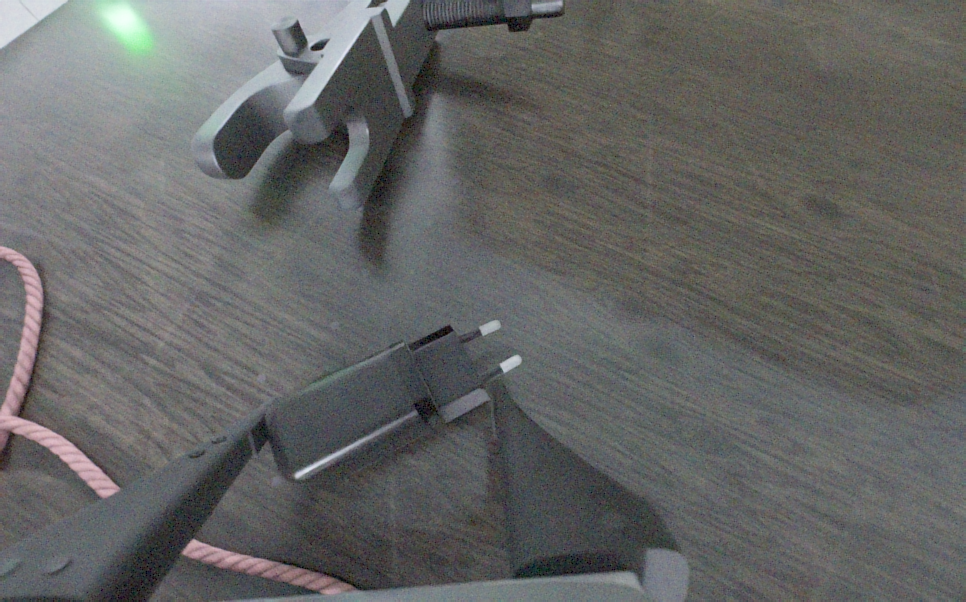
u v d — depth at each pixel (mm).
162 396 182
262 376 185
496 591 68
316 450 130
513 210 222
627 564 78
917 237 217
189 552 154
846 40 279
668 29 282
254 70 263
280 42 203
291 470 129
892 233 218
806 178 232
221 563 152
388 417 135
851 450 175
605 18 286
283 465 129
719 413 181
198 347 190
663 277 207
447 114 249
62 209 220
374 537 161
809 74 266
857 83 263
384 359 142
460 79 261
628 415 180
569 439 176
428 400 138
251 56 268
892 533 163
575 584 70
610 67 267
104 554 86
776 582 156
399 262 209
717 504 166
